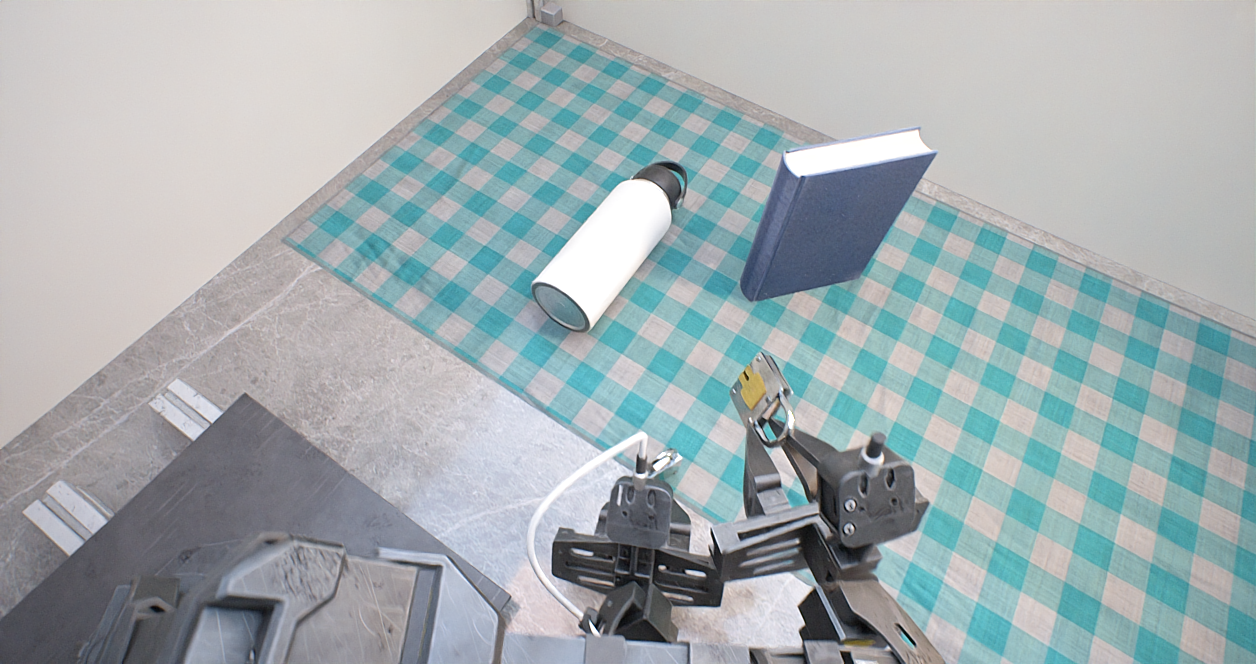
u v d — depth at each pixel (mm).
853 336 801
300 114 818
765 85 983
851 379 770
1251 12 616
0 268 617
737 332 800
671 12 982
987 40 757
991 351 794
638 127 985
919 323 813
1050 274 857
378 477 697
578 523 676
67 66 583
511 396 750
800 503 691
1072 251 879
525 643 301
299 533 620
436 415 736
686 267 850
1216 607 647
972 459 721
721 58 992
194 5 647
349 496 640
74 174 630
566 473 704
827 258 775
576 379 762
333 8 784
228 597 248
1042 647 624
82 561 604
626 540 470
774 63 945
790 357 783
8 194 593
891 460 344
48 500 645
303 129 834
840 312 819
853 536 347
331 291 820
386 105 940
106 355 753
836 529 352
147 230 720
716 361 779
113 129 639
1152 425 747
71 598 587
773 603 639
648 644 318
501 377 761
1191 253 807
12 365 670
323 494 640
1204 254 800
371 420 731
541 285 741
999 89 790
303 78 796
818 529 397
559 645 305
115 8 592
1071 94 749
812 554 415
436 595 297
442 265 844
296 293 817
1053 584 654
